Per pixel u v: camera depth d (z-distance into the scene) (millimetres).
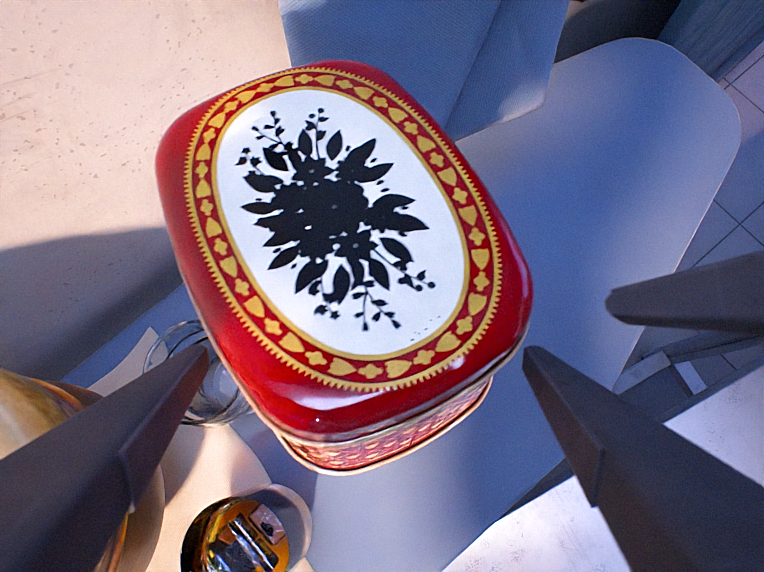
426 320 142
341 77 178
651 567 90
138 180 422
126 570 361
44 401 317
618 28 956
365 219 154
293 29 278
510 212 547
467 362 138
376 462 194
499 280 147
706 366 1380
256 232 152
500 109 421
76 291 478
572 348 513
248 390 137
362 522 485
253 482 496
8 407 293
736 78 1563
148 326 535
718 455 594
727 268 88
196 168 161
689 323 93
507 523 587
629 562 97
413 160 164
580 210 545
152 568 483
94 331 550
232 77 405
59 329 506
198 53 365
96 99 339
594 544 579
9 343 471
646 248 533
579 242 537
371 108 172
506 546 582
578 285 527
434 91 346
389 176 161
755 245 1447
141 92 358
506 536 584
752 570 76
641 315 96
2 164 329
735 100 1547
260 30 387
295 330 139
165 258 535
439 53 317
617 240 536
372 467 193
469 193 159
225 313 141
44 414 307
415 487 490
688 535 83
